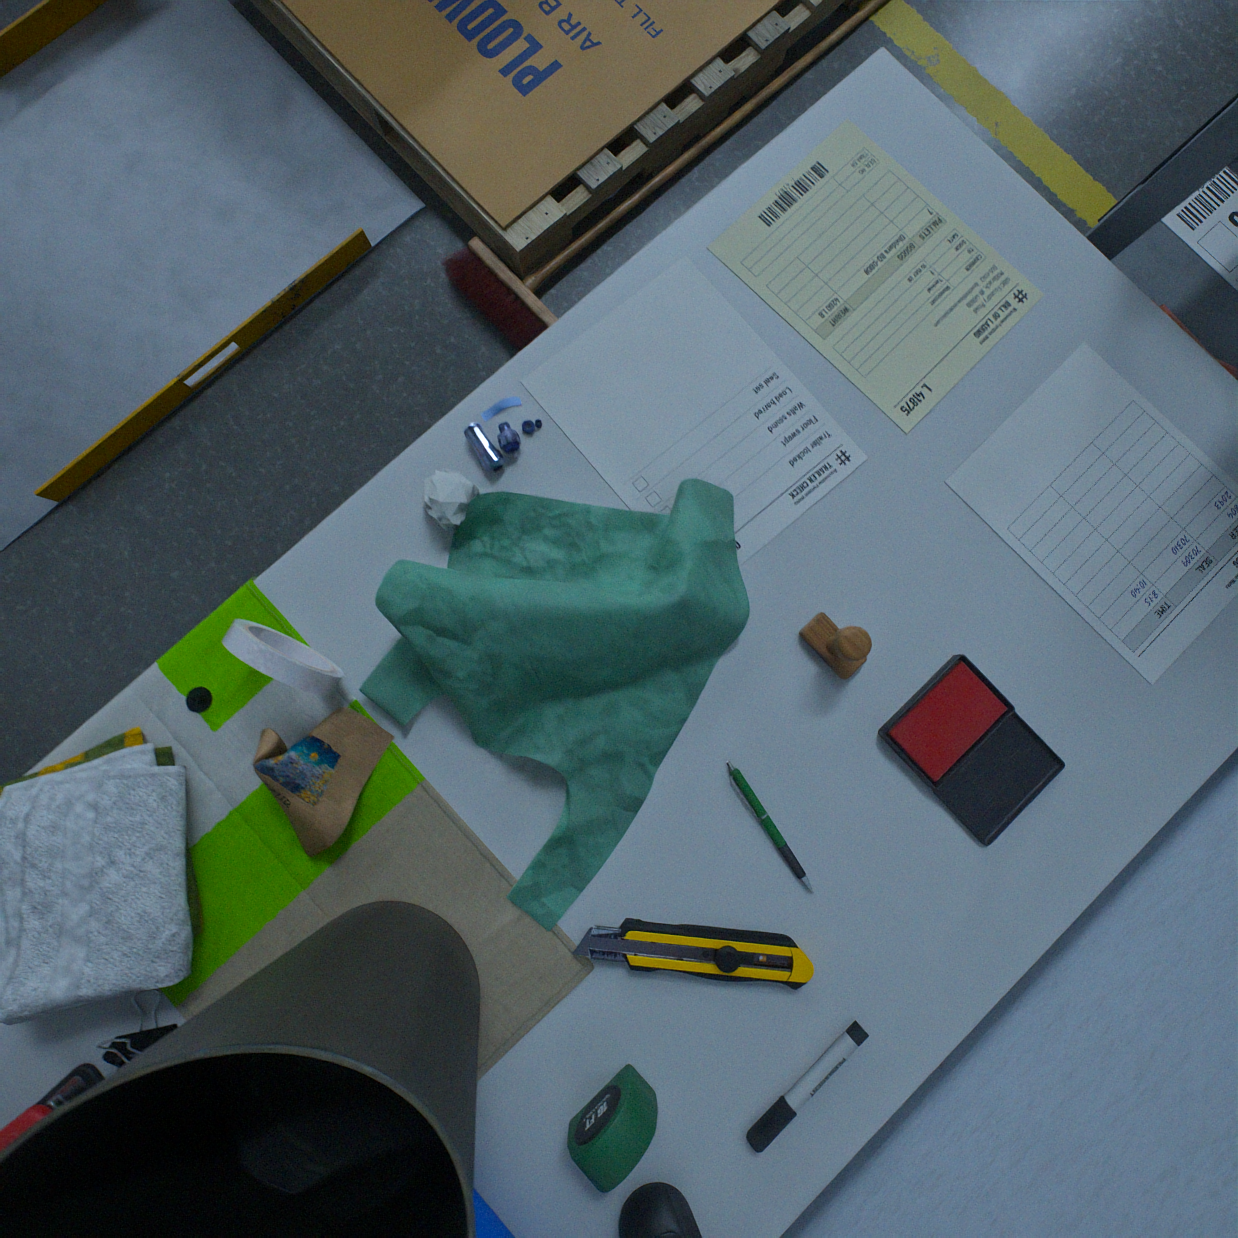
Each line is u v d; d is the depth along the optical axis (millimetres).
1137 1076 520
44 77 1651
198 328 1587
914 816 657
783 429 697
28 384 1564
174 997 625
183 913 591
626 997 633
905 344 710
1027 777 661
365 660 664
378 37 1542
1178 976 558
